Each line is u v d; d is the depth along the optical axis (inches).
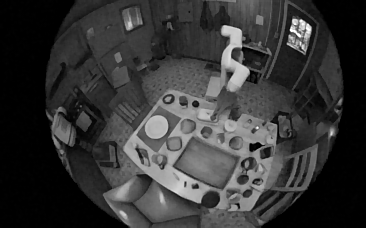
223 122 27.14
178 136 25.33
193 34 87.49
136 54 93.33
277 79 73.19
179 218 10.67
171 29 89.54
